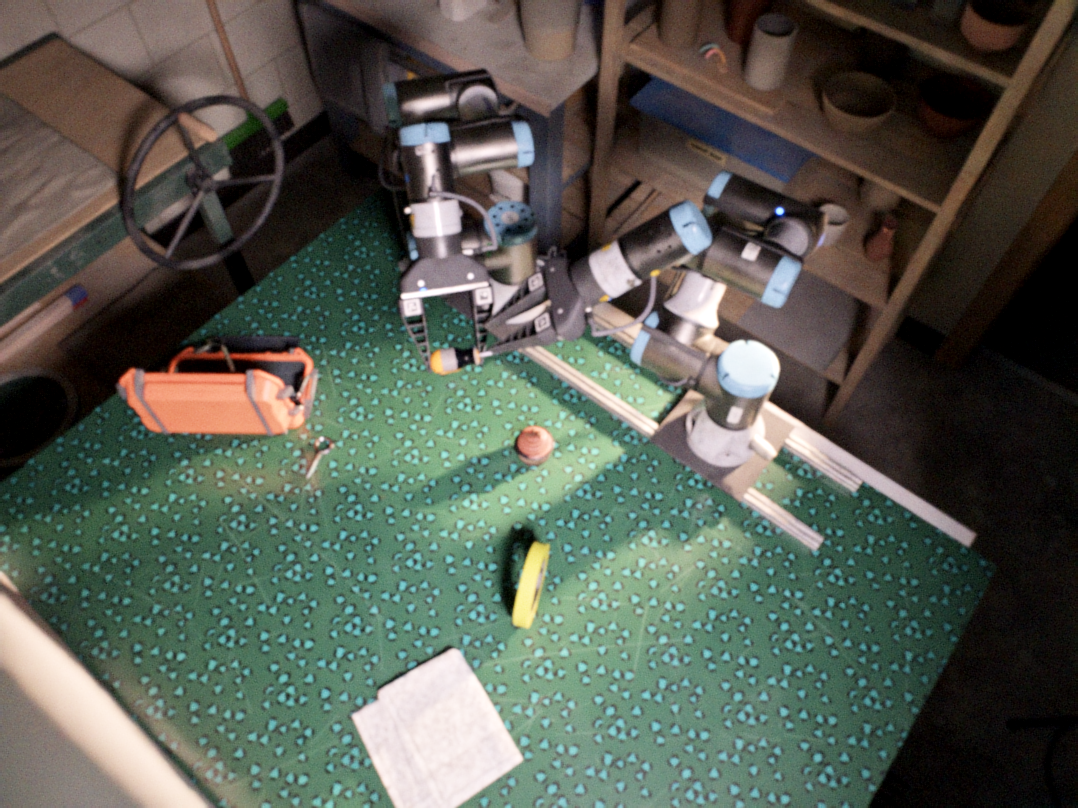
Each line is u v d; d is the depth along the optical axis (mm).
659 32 2015
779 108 1919
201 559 1312
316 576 1300
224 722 1182
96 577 1294
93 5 2201
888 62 1920
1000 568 2274
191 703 1196
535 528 1348
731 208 1218
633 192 2719
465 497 1376
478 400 1476
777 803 1135
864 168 1817
